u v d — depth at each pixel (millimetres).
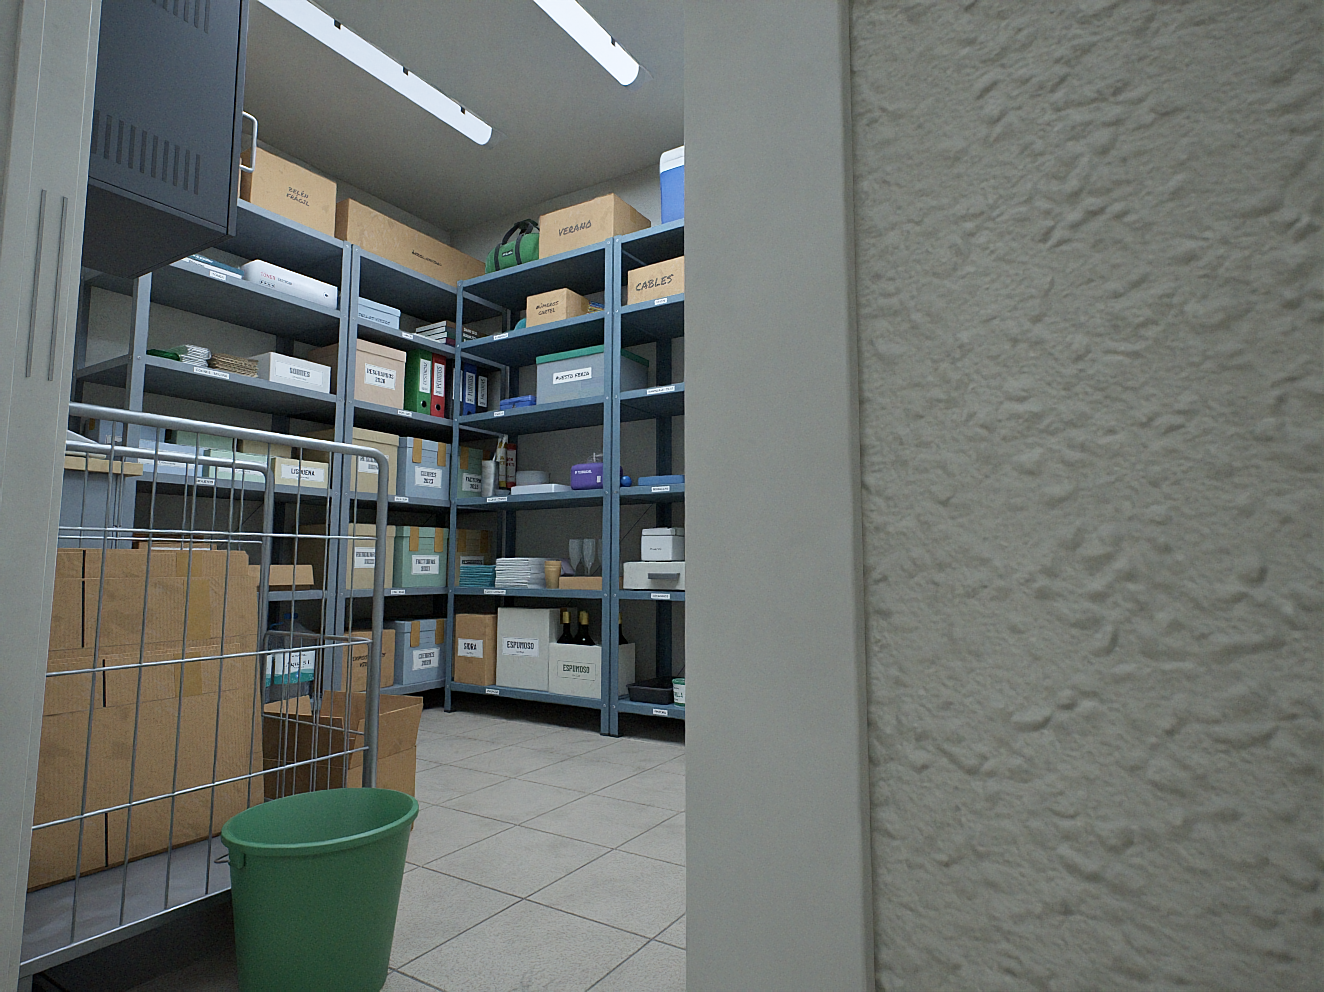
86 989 1151
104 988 1153
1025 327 232
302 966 1047
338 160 3420
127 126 1173
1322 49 200
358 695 1941
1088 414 221
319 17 2482
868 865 238
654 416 3259
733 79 284
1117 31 226
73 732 1275
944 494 240
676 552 2873
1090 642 215
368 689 1452
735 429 270
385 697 1912
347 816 1290
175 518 2887
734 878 255
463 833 1807
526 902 1438
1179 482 208
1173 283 212
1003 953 220
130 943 1289
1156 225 216
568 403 3074
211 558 1547
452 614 3320
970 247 243
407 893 1478
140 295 2410
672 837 1779
